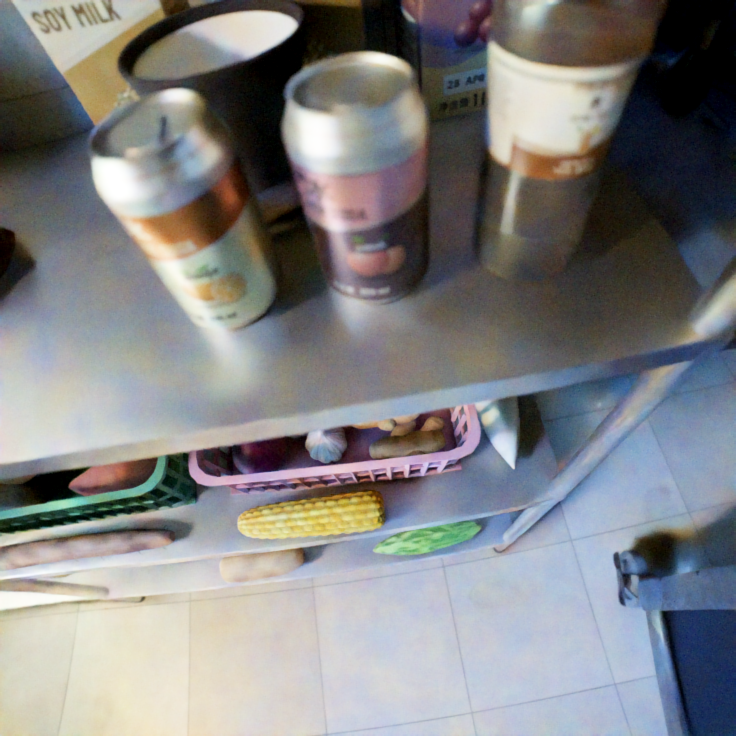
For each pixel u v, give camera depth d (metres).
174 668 0.906
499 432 0.551
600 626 0.867
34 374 0.270
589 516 0.985
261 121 0.251
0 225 0.363
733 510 0.948
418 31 0.299
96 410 0.251
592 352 0.237
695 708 0.634
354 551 0.875
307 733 0.824
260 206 0.304
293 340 0.261
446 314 0.259
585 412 1.116
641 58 0.154
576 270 0.266
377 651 0.893
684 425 1.065
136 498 0.515
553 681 0.827
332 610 0.944
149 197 0.176
